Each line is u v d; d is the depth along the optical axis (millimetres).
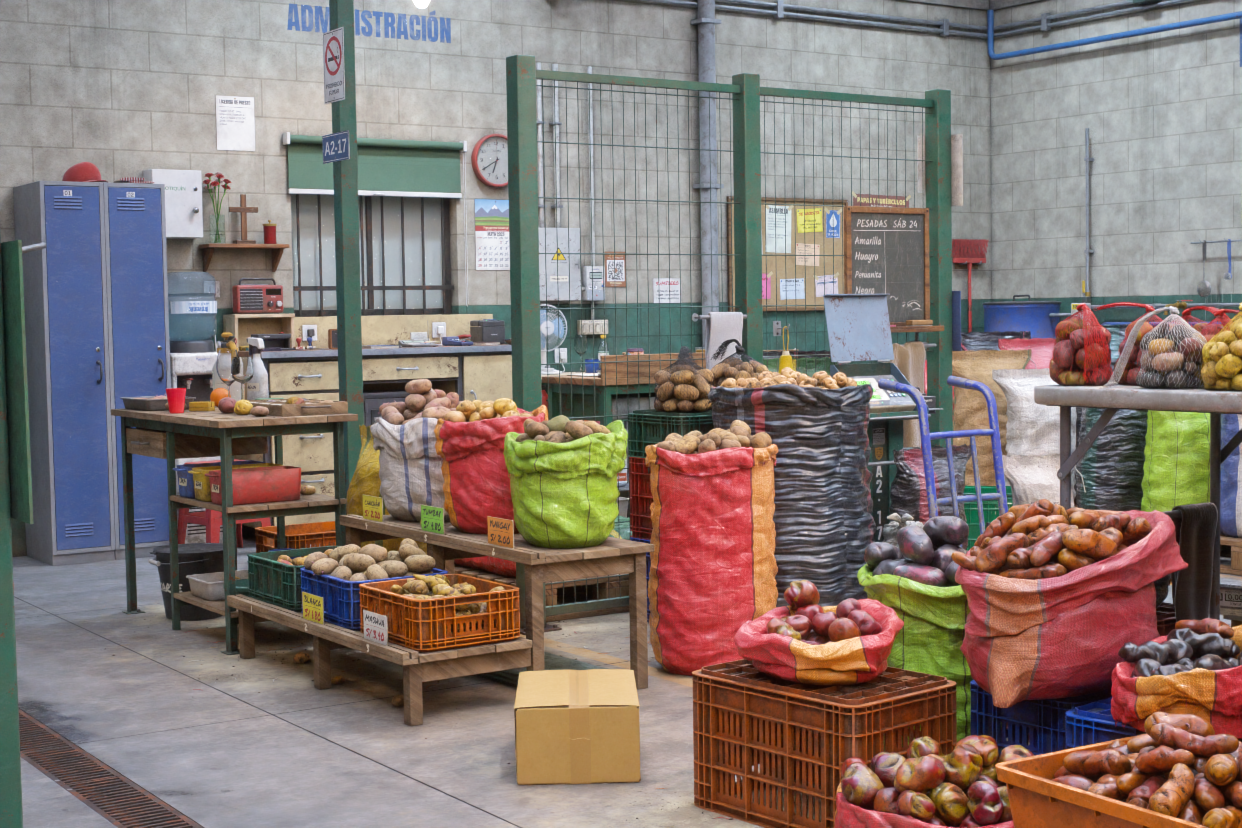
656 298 10634
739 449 5402
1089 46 11427
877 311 6798
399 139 9622
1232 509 7410
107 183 8268
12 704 1612
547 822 3927
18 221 8407
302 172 9287
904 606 4065
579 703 4255
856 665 3754
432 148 9688
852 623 3799
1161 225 11020
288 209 9272
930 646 4063
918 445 7280
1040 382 8468
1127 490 7986
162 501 8481
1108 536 3635
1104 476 7988
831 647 3752
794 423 5779
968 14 12019
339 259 7401
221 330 9089
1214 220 10690
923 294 7350
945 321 7399
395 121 9603
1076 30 11510
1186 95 10815
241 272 9138
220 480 6010
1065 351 4263
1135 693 3306
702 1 10636
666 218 10656
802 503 5793
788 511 5791
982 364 8778
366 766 4443
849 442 5854
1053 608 3561
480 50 9884
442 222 9849
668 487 5450
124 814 4051
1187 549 4544
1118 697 3337
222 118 9041
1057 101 11674
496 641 5029
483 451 5541
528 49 10060
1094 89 11410
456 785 4249
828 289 11389
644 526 6441
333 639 5194
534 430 5262
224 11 9028
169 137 8891
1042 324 11405
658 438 6340
